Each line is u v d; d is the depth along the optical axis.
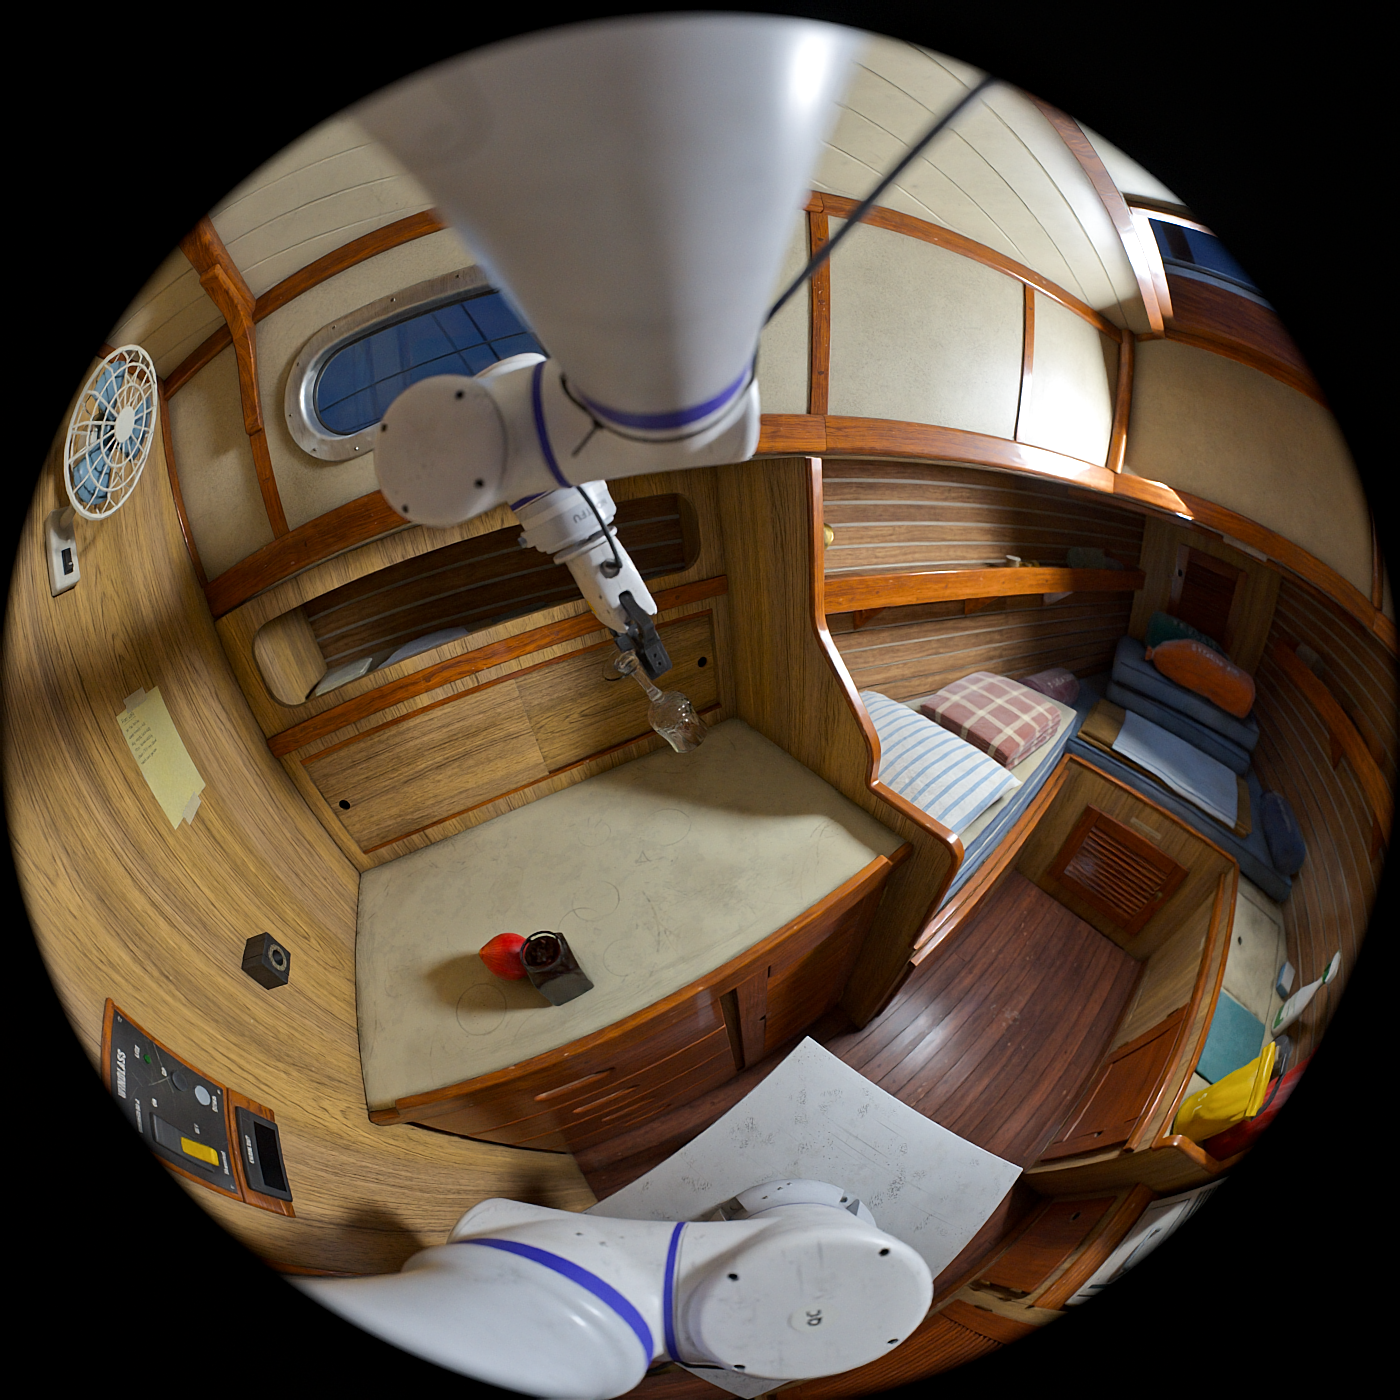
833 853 0.646
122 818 0.120
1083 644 1.342
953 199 0.201
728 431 0.226
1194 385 0.253
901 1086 0.825
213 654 0.354
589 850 0.708
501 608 0.917
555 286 0.064
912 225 0.282
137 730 0.169
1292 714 0.433
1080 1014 0.789
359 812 0.630
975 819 0.768
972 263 0.322
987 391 0.487
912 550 1.059
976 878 0.796
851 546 1.037
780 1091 0.390
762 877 0.626
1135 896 0.856
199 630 0.319
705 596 0.831
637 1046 0.478
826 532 0.726
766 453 0.515
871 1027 1.013
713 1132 0.351
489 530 0.578
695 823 0.742
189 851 0.220
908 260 0.337
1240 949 0.317
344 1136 0.201
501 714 0.724
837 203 0.268
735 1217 0.227
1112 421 0.503
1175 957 0.586
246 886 0.309
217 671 0.362
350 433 0.356
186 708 0.274
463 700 0.675
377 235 0.165
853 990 0.977
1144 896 0.820
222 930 0.227
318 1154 0.140
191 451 0.209
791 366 0.455
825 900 0.538
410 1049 0.380
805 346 0.437
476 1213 0.132
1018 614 1.215
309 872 0.483
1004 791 0.750
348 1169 0.160
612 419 0.177
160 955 0.110
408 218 0.167
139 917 0.102
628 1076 0.538
